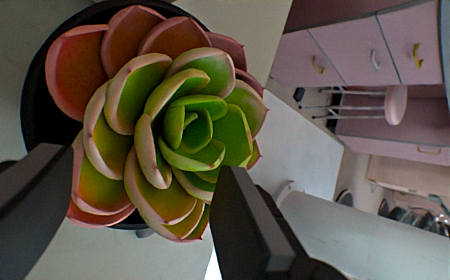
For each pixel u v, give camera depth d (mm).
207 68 113
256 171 393
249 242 52
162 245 238
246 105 133
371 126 1902
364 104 1994
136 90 97
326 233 365
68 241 182
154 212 92
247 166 145
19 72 154
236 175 72
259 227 53
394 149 1927
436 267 287
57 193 60
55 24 163
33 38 157
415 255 298
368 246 326
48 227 58
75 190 82
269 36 238
